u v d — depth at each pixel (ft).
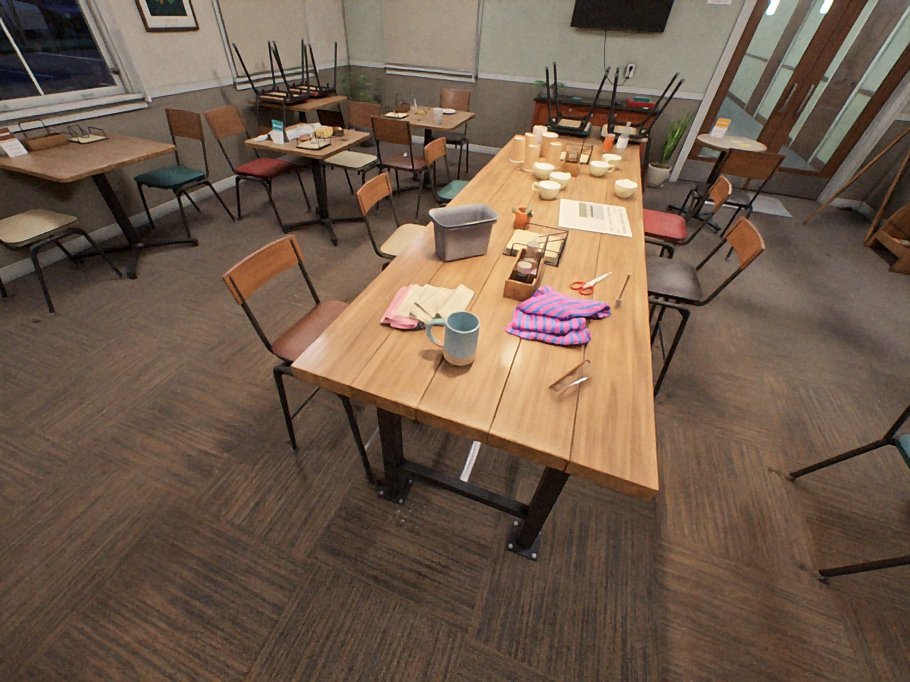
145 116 10.214
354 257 9.971
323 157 8.604
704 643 4.088
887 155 12.906
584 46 14.001
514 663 3.899
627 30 13.320
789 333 8.265
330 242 10.538
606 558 4.689
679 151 14.917
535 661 3.918
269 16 12.768
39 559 4.432
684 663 3.954
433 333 3.179
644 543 4.841
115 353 6.990
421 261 4.066
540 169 6.045
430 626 4.103
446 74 16.149
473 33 14.865
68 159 7.636
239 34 11.948
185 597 4.211
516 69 15.186
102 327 7.512
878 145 12.836
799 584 4.557
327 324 4.533
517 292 3.526
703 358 7.540
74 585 4.253
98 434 5.706
